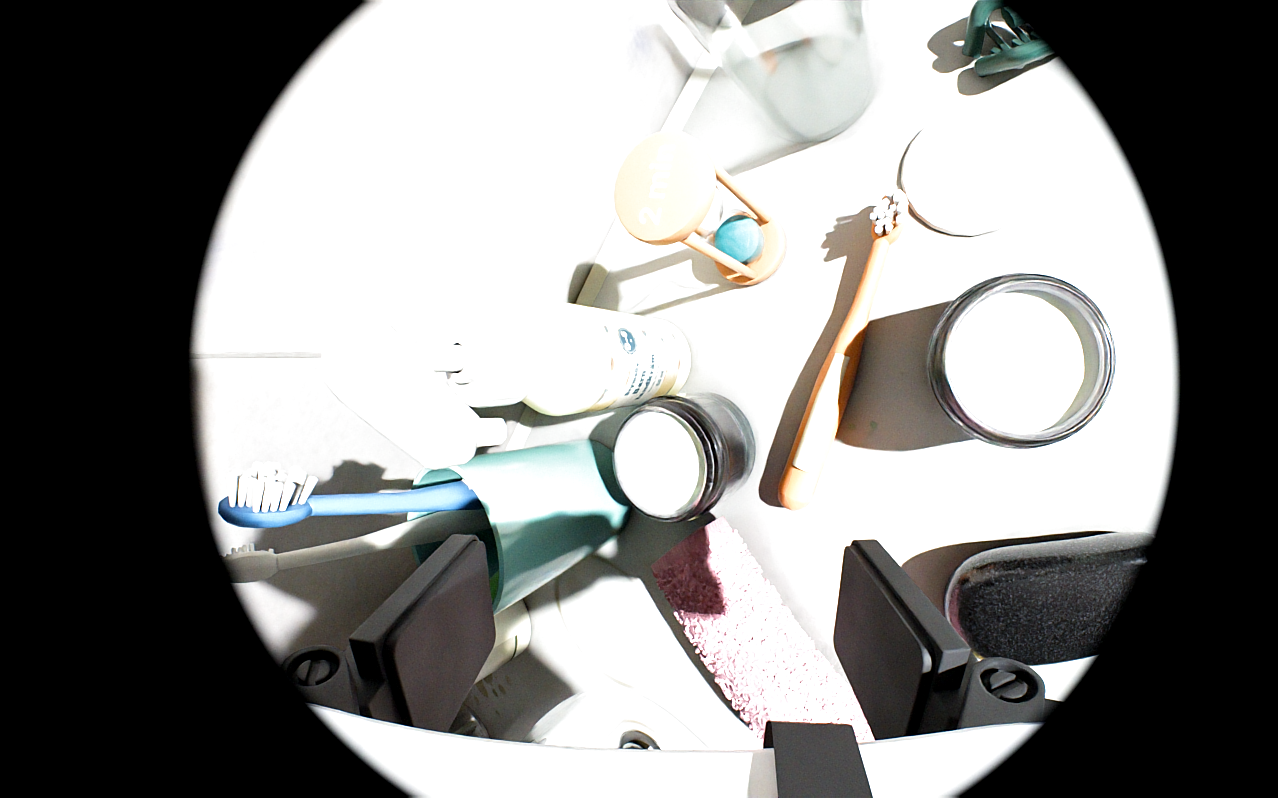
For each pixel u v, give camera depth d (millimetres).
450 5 127
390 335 107
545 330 159
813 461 194
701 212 136
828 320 204
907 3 177
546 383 159
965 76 169
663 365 211
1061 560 140
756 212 193
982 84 165
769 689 178
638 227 145
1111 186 143
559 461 228
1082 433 155
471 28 137
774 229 207
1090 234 150
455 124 156
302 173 125
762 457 222
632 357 187
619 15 176
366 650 60
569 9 158
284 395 164
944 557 182
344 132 128
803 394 211
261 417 159
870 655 82
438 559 85
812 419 192
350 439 203
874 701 78
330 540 228
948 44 170
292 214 130
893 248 189
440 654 76
